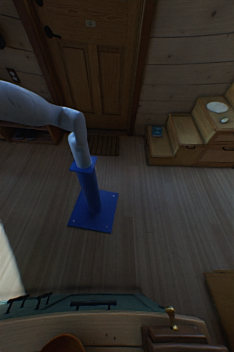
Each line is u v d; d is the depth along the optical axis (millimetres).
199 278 1172
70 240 1273
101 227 1332
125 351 343
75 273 1145
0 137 1853
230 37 1377
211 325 1049
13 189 1547
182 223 1405
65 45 1491
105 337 351
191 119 1795
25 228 1324
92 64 1575
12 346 347
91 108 1955
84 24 1374
